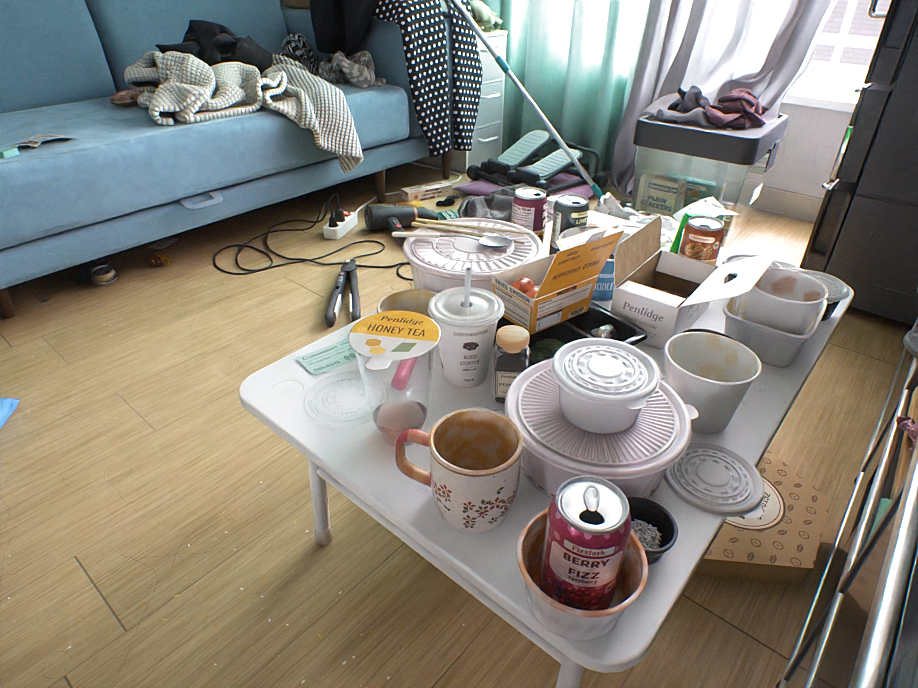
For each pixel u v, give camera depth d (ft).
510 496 1.837
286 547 3.073
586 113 8.209
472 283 2.850
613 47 7.256
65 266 4.769
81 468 3.529
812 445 3.758
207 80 5.573
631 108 7.280
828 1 5.569
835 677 1.486
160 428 3.843
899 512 1.609
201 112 5.423
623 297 2.820
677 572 1.780
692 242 3.141
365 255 6.084
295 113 5.770
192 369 4.401
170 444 3.717
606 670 1.563
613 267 3.057
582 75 7.801
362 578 2.923
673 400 2.117
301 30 7.775
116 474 3.492
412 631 2.692
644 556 1.600
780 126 5.957
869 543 1.910
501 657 2.593
